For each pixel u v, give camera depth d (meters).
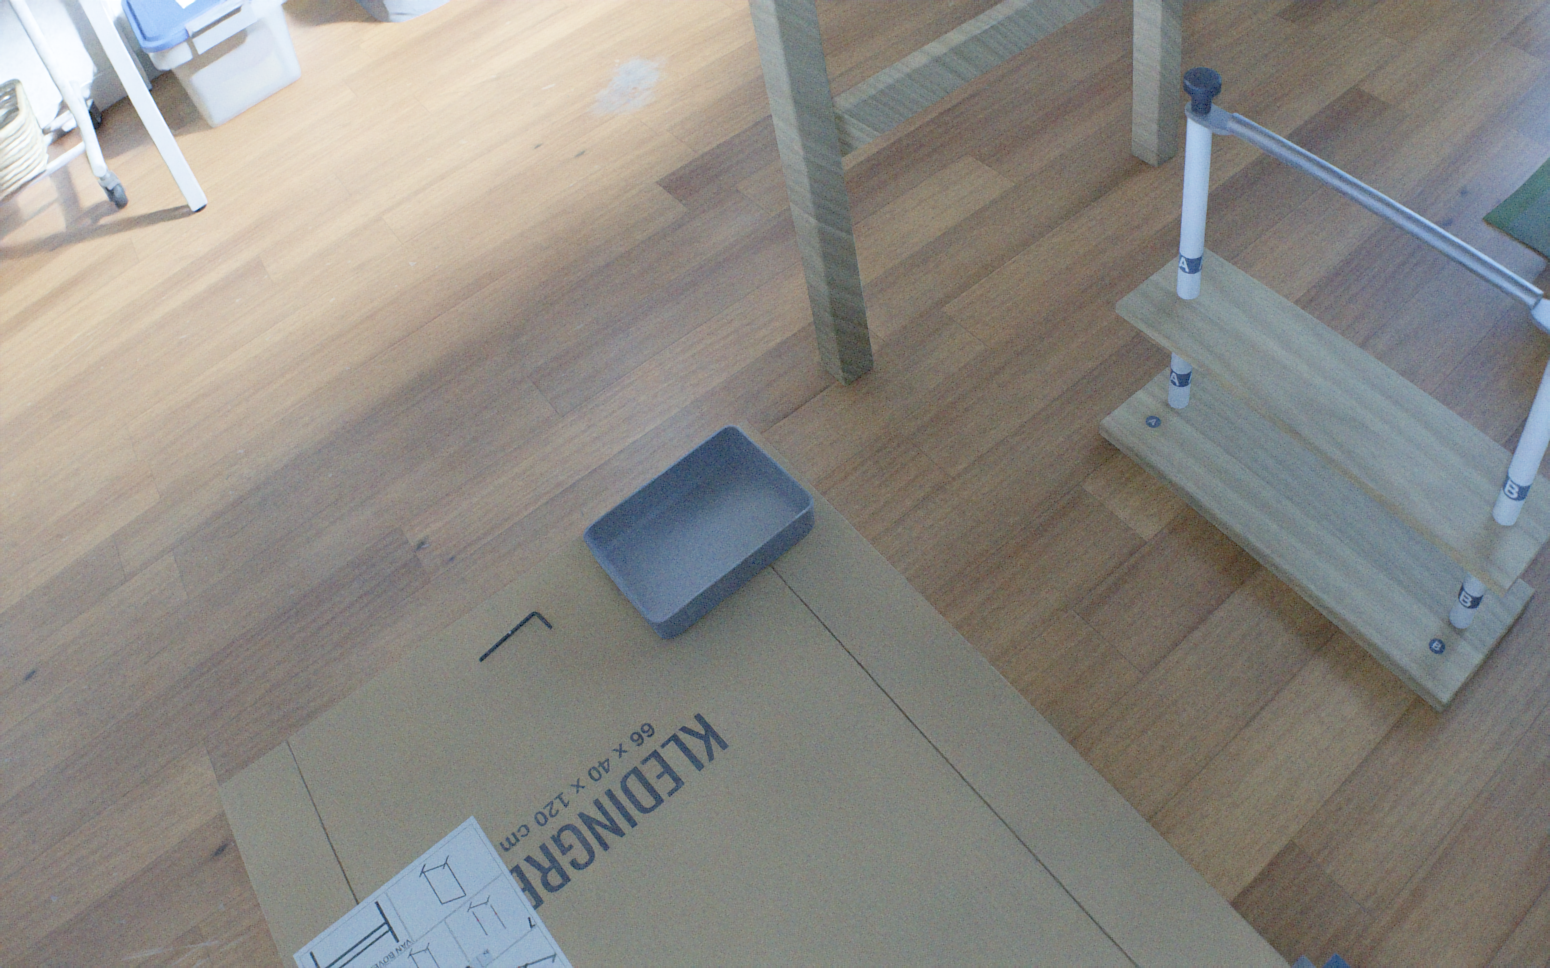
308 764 1.120
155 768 1.153
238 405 1.507
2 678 1.275
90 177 2.048
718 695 1.089
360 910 1.007
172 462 1.461
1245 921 0.858
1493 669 0.943
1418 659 0.949
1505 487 0.834
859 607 1.122
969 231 1.444
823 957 0.912
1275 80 1.537
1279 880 0.876
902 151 1.574
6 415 1.616
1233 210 1.383
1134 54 1.377
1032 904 0.907
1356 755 0.927
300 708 1.171
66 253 1.883
